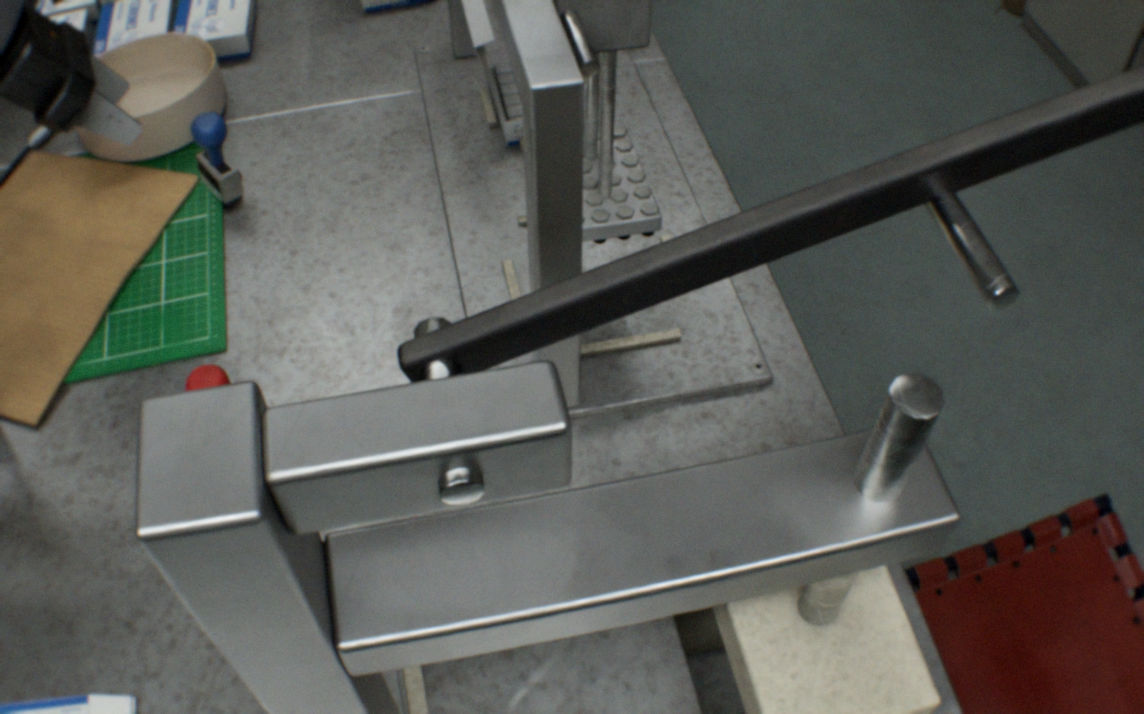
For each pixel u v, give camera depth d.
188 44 0.993
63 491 0.706
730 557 0.321
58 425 0.743
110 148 0.914
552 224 0.597
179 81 1.009
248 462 0.243
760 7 2.630
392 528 0.327
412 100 0.992
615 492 0.336
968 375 1.847
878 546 0.328
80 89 0.707
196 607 0.261
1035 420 1.781
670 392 0.756
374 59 1.039
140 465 0.242
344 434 0.248
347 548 0.322
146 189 0.901
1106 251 2.063
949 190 0.266
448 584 0.315
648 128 0.951
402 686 0.612
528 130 0.547
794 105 2.354
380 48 1.051
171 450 0.245
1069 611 1.087
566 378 0.718
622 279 0.268
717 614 0.443
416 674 0.481
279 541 0.248
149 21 1.048
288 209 0.893
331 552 0.322
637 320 0.800
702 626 0.590
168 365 0.781
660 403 0.760
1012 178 2.206
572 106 0.531
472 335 0.273
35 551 0.673
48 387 0.757
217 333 0.797
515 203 0.884
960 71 2.468
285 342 0.796
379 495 0.255
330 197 0.903
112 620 0.642
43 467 0.719
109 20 1.054
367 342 0.796
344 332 0.803
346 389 0.767
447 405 0.254
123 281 0.824
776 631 0.414
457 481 0.251
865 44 2.530
